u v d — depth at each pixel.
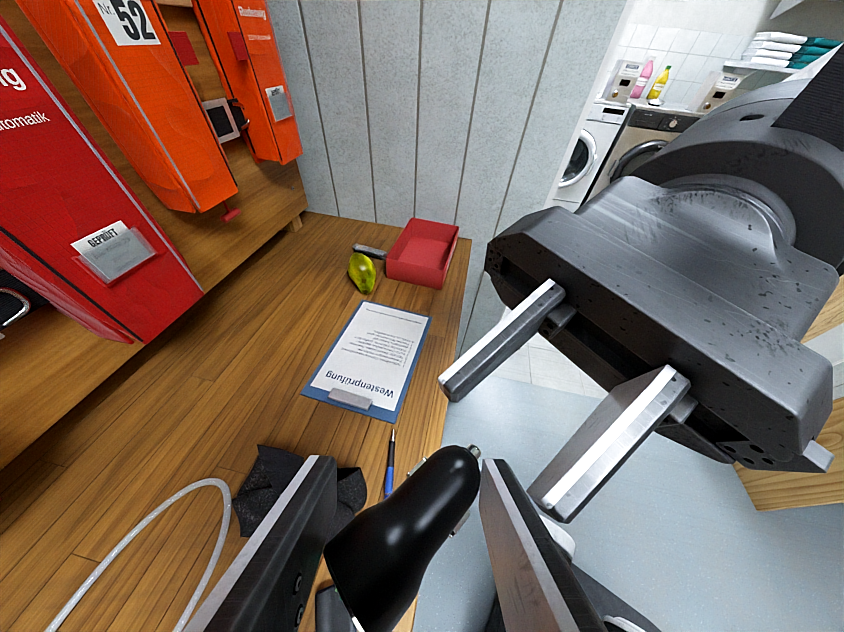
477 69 0.522
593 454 0.077
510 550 0.062
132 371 0.427
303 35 0.534
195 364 0.444
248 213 0.546
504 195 0.685
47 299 0.278
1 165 0.207
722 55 1.966
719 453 0.091
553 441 1.272
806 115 0.089
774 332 0.075
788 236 0.097
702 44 1.948
